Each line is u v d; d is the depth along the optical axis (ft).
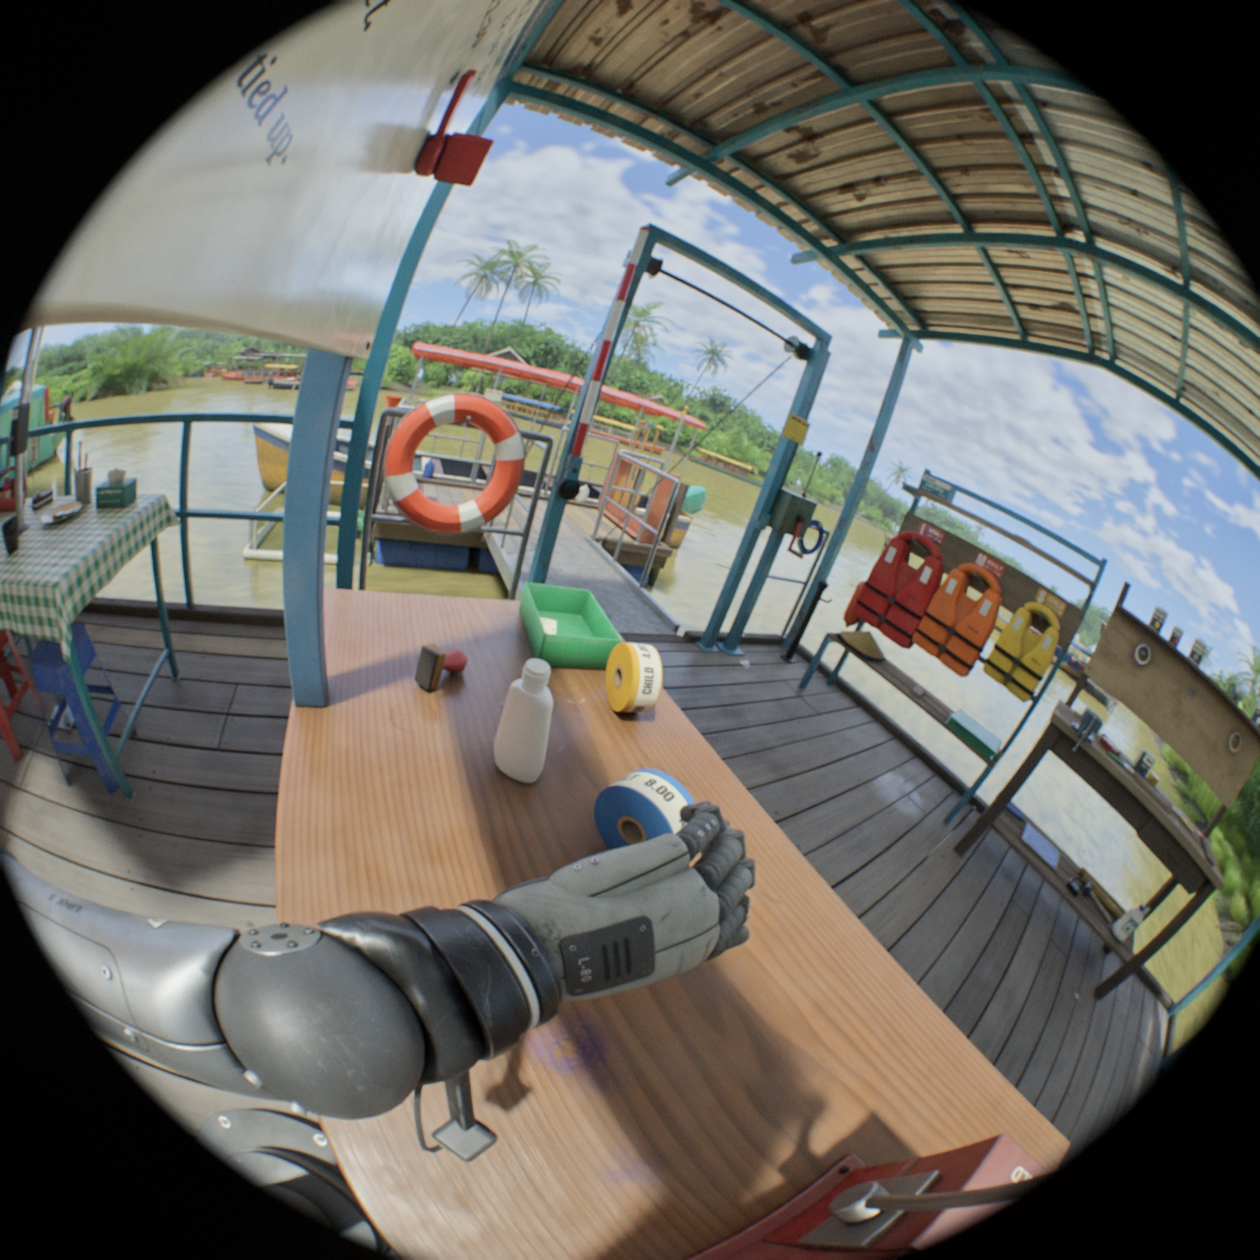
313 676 1.234
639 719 1.950
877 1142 0.382
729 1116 0.523
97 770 1.513
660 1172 0.358
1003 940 3.659
